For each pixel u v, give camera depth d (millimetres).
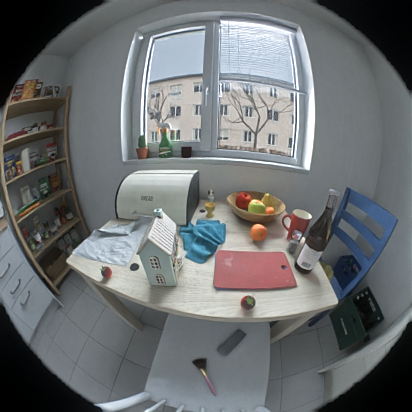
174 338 360
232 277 342
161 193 570
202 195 850
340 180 675
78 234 1223
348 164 617
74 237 1110
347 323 397
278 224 601
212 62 565
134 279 318
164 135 760
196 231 480
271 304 265
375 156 516
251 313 249
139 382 259
